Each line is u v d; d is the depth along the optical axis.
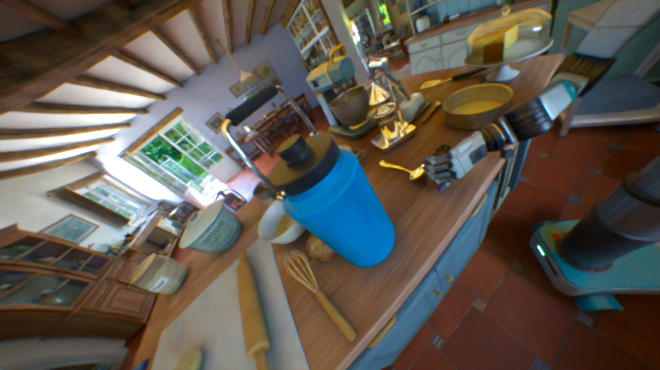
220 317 0.470
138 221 3.544
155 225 3.354
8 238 1.632
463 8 1.864
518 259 0.865
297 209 0.234
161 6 1.376
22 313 1.408
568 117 1.045
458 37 1.844
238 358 0.358
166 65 2.740
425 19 2.150
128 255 2.583
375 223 0.296
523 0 1.238
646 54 0.924
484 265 0.932
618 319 0.550
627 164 0.836
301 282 0.392
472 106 0.569
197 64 3.636
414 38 2.200
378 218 0.304
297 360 0.305
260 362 0.301
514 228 0.972
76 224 2.424
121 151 3.621
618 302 0.574
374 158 0.645
